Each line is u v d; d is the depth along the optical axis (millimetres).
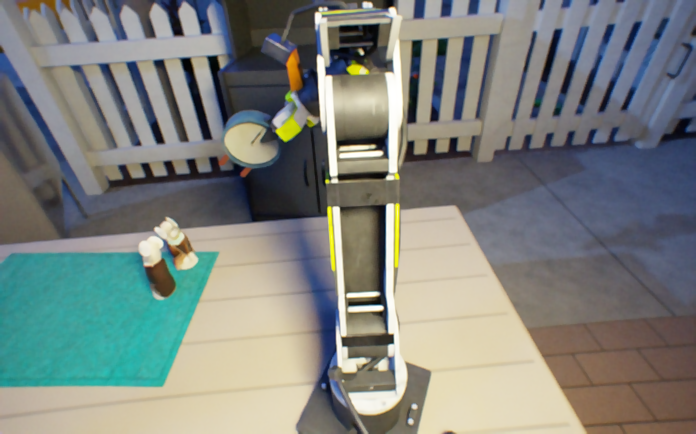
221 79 1260
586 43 1770
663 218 1648
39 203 1159
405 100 1931
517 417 481
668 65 1883
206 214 1853
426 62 1823
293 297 660
